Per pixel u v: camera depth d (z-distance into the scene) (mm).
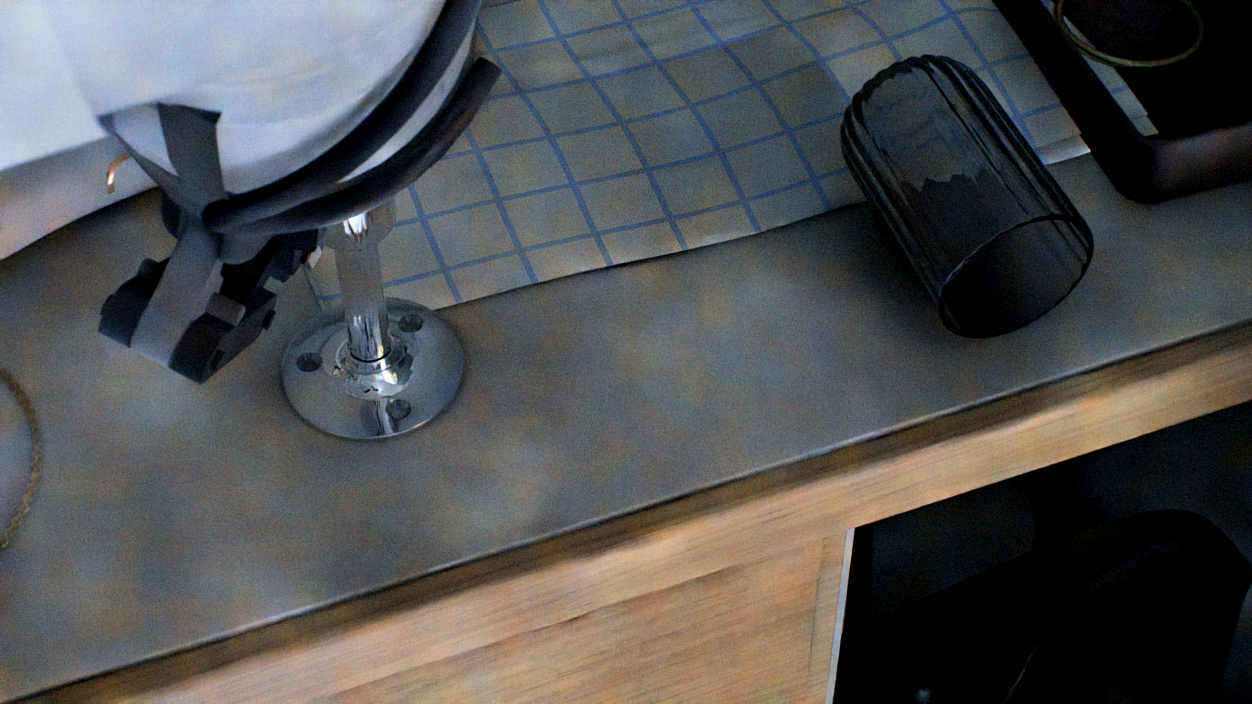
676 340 852
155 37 210
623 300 867
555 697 862
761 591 865
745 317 861
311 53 305
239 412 826
